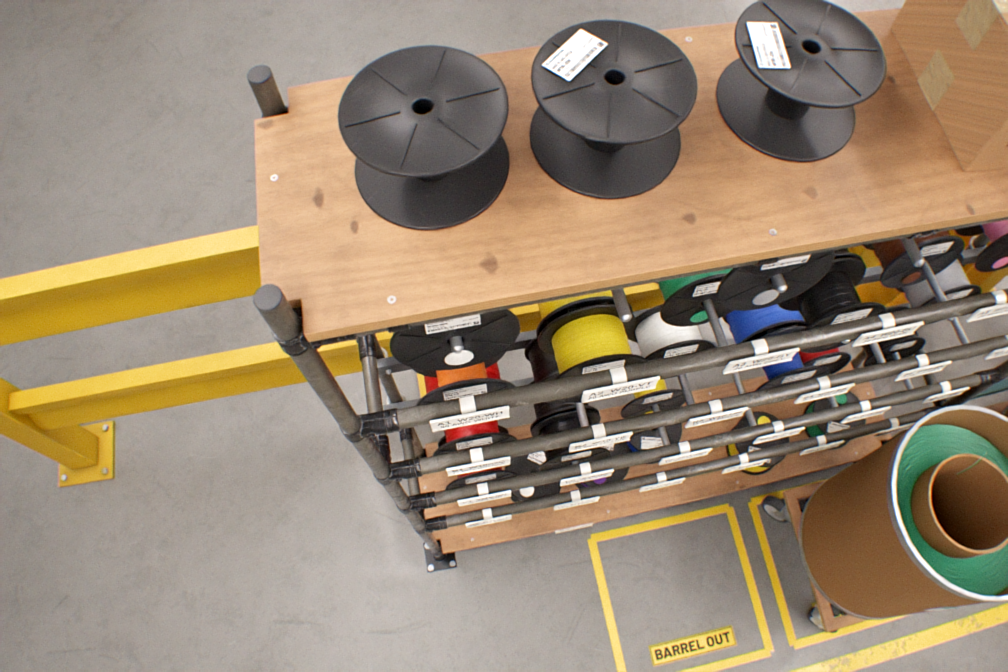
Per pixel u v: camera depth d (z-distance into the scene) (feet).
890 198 2.462
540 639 6.763
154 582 6.968
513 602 6.909
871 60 2.345
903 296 8.172
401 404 5.536
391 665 6.667
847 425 6.730
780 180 2.490
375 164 2.153
